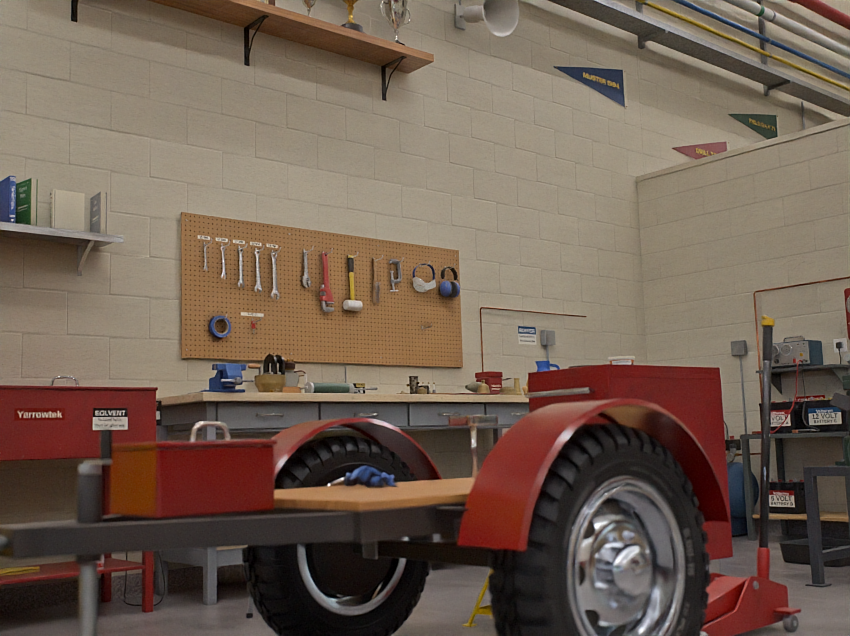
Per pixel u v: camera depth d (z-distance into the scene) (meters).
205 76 5.218
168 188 5.006
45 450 3.939
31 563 4.368
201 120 5.173
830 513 6.093
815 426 6.075
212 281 5.081
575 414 2.322
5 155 4.496
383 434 3.463
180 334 4.958
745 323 6.802
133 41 4.972
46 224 4.581
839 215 6.333
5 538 2.035
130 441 4.171
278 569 3.008
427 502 2.320
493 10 6.336
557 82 7.095
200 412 4.447
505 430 6.362
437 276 6.097
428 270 6.054
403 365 5.873
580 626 2.251
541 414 2.420
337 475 3.206
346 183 5.750
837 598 3.944
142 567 4.159
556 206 6.935
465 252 6.310
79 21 4.797
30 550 2.036
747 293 6.803
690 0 8.356
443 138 6.297
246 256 5.229
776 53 9.210
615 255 7.305
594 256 7.145
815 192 6.463
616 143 7.466
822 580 4.275
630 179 7.529
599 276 7.160
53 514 4.455
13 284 4.453
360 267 5.715
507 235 6.580
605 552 2.371
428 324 6.005
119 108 4.882
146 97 4.985
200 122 5.168
